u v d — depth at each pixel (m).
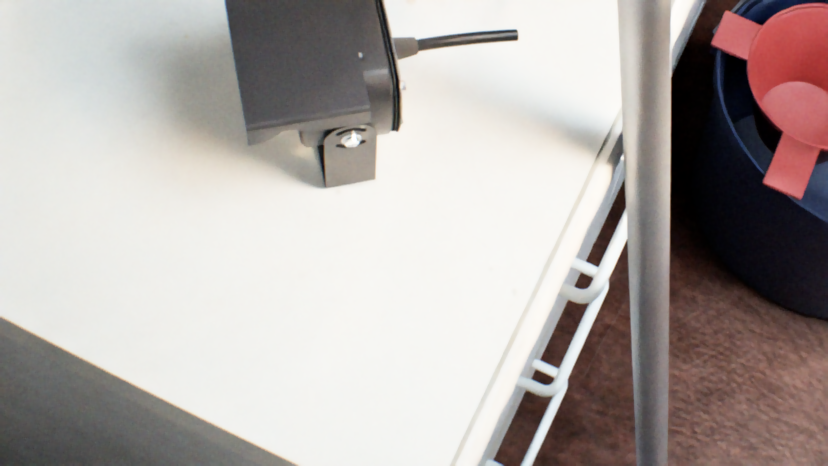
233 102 0.761
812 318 1.730
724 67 1.571
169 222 0.729
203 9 0.782
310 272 0.728
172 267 0.720
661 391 1.019
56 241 0.717
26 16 0.767
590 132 0.780
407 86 0.778
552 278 0.744
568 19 0.807
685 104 1.828
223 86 0.764
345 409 0.701
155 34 0.772
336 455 0.691
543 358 1.669
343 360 0.711
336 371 0.708
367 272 0.732
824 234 1.523
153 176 0.738
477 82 0.784
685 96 1.833
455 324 0.726
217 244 0.728
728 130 1.523
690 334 1.703
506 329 0.729
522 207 0.757
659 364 0.978
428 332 0.723
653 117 0.724
